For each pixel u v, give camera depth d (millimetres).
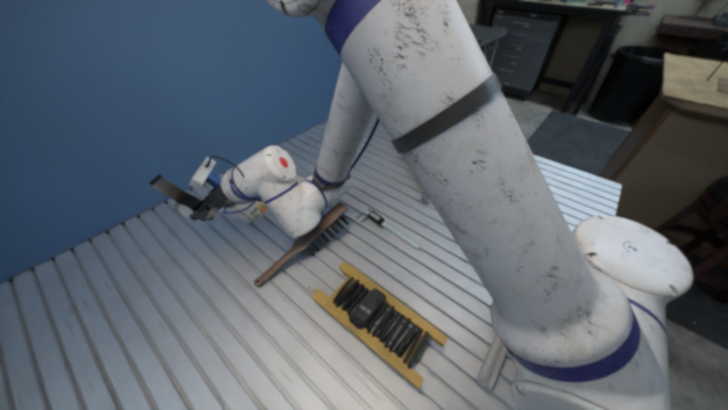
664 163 1626
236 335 643
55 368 581
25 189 684
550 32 2951
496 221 256
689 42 2753
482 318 663
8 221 686
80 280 733
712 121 1411
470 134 231
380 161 1143
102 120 739
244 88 1002
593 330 277
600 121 3134
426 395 554
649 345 311
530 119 3173
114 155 792
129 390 553
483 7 3378
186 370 579
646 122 1789
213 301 691
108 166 793
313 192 702
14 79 598
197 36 821
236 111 1017
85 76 678
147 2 705
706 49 2362
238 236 846
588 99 3534
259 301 692
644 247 425
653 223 1833
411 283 730
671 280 384
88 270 756
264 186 635
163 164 904
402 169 1103
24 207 697
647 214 1827
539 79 3496
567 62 3466
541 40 3039
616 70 2843
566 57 3445
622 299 292
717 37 2270
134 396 545
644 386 288
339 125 534
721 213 1248
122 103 755
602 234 444
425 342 631
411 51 214
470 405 547
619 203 1899
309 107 1281
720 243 1571
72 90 672
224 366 585
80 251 802
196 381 565
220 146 1028
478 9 3302
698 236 1639
